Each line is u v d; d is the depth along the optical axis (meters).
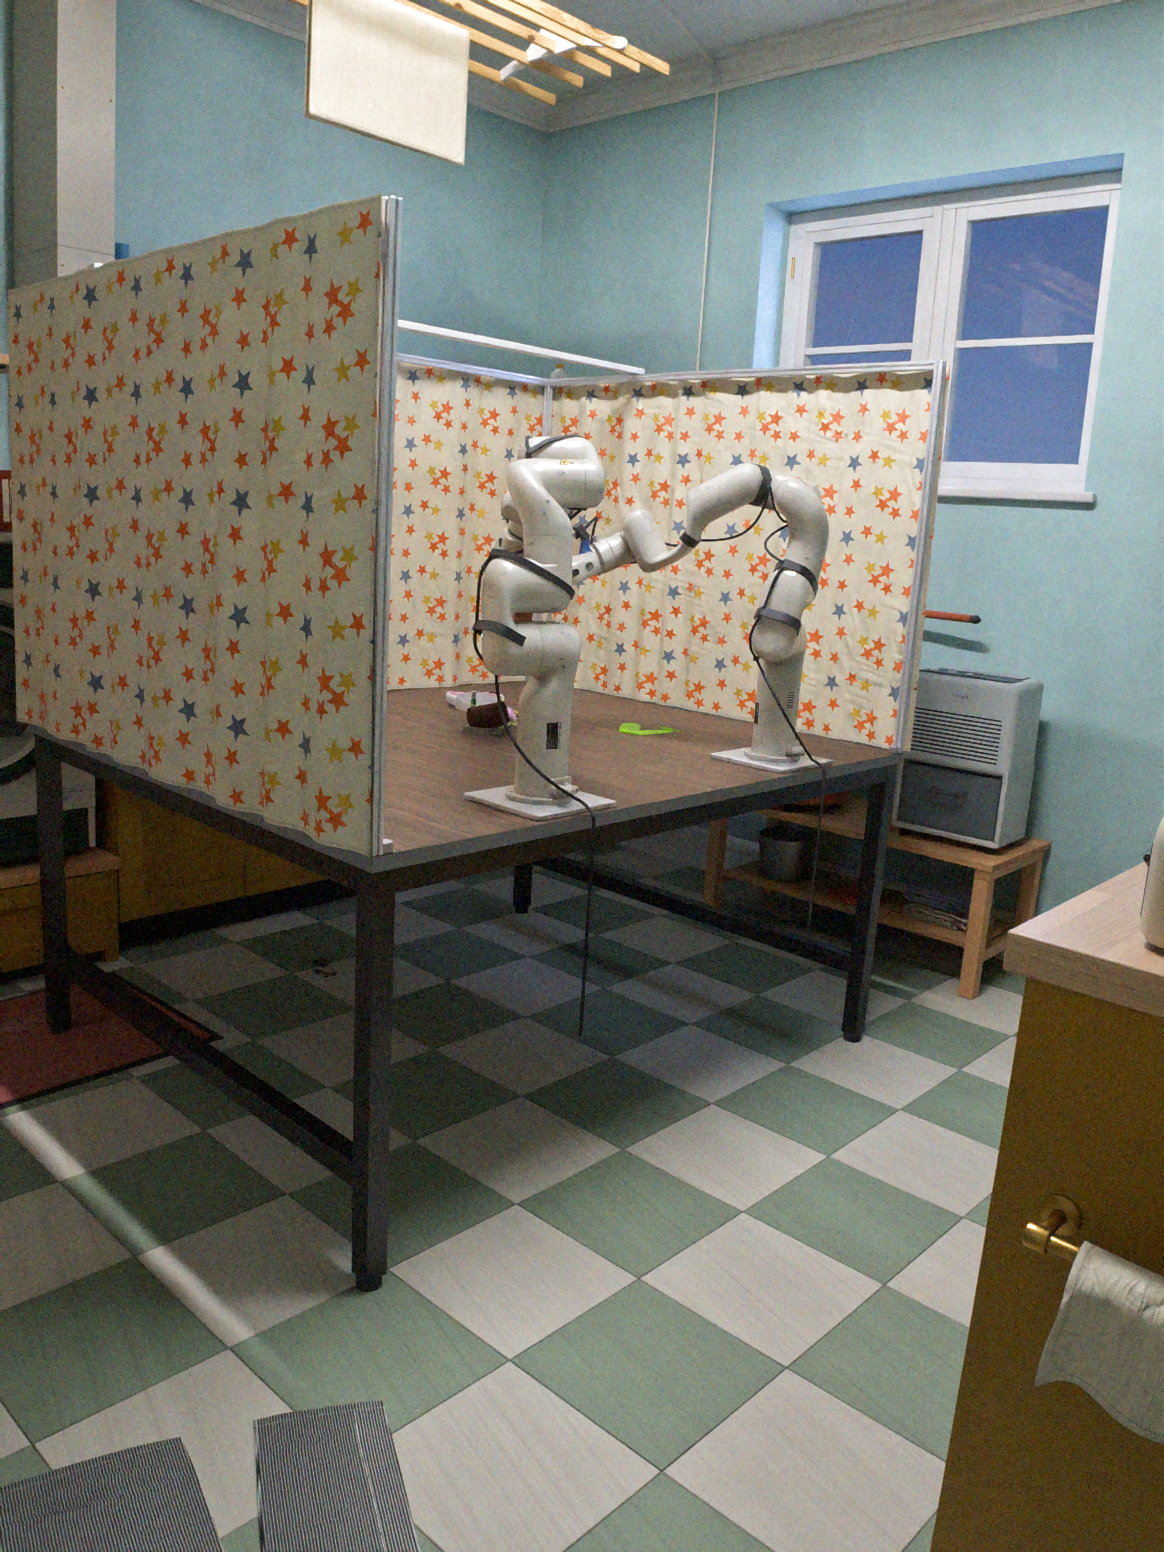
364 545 1.649
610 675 3.499
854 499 2.877
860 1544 1.463
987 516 3.533
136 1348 1.736
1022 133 3.319
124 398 2.079
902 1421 1.683
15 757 2.904
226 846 3.411
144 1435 1.569
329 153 3.903
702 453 3.182
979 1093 2.735
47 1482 1.470
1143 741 3.292
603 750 2.645
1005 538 3.502
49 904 2.662
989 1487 1.177
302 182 3.853
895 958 3.600
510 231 4.529
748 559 3.115
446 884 4.064
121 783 2.317
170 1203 2.113
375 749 1.697
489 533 3.494
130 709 2.194
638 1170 2.328
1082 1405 1.099
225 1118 2.423
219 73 3.573
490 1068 2.725
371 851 1.729
